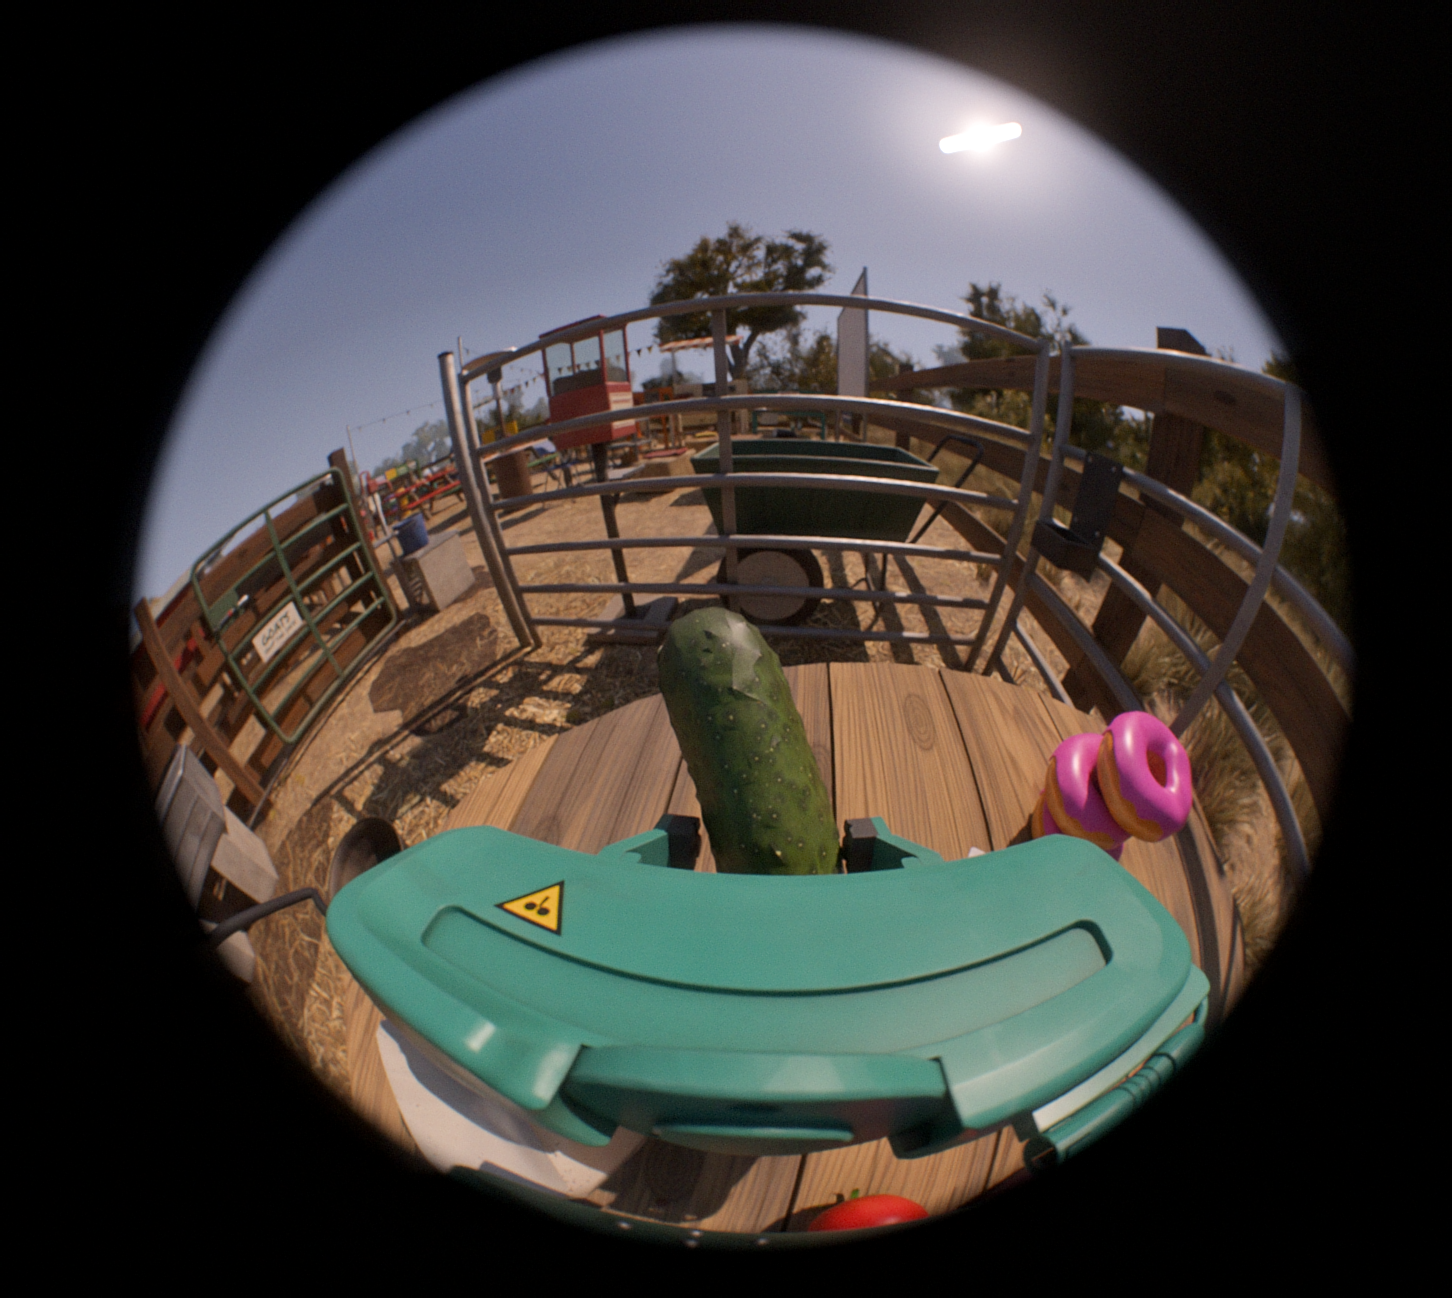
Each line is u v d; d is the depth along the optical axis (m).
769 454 1.590
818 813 0.109
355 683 1.230
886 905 0.061
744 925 0.058
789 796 0.106
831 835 0.111
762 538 1.025
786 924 0.058
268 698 1.008
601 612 1.651
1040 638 1.347
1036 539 0.642
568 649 1.426
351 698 1.132
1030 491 0.771
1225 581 0.209
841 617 1.535
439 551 1.719
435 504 6.544
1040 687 1.102
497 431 7.132
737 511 1.288
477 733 1.041
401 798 0.770
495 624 1.624
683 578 1.884
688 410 0.816
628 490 0.973
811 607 1.364
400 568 1.547
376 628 1.428
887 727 0.305
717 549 2.179
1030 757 0.254
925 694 0.333
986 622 1.066
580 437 0.980
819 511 1.242
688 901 0.066
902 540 1.277
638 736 0.309
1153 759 0.124
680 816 0.125
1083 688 0.705
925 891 0.063
